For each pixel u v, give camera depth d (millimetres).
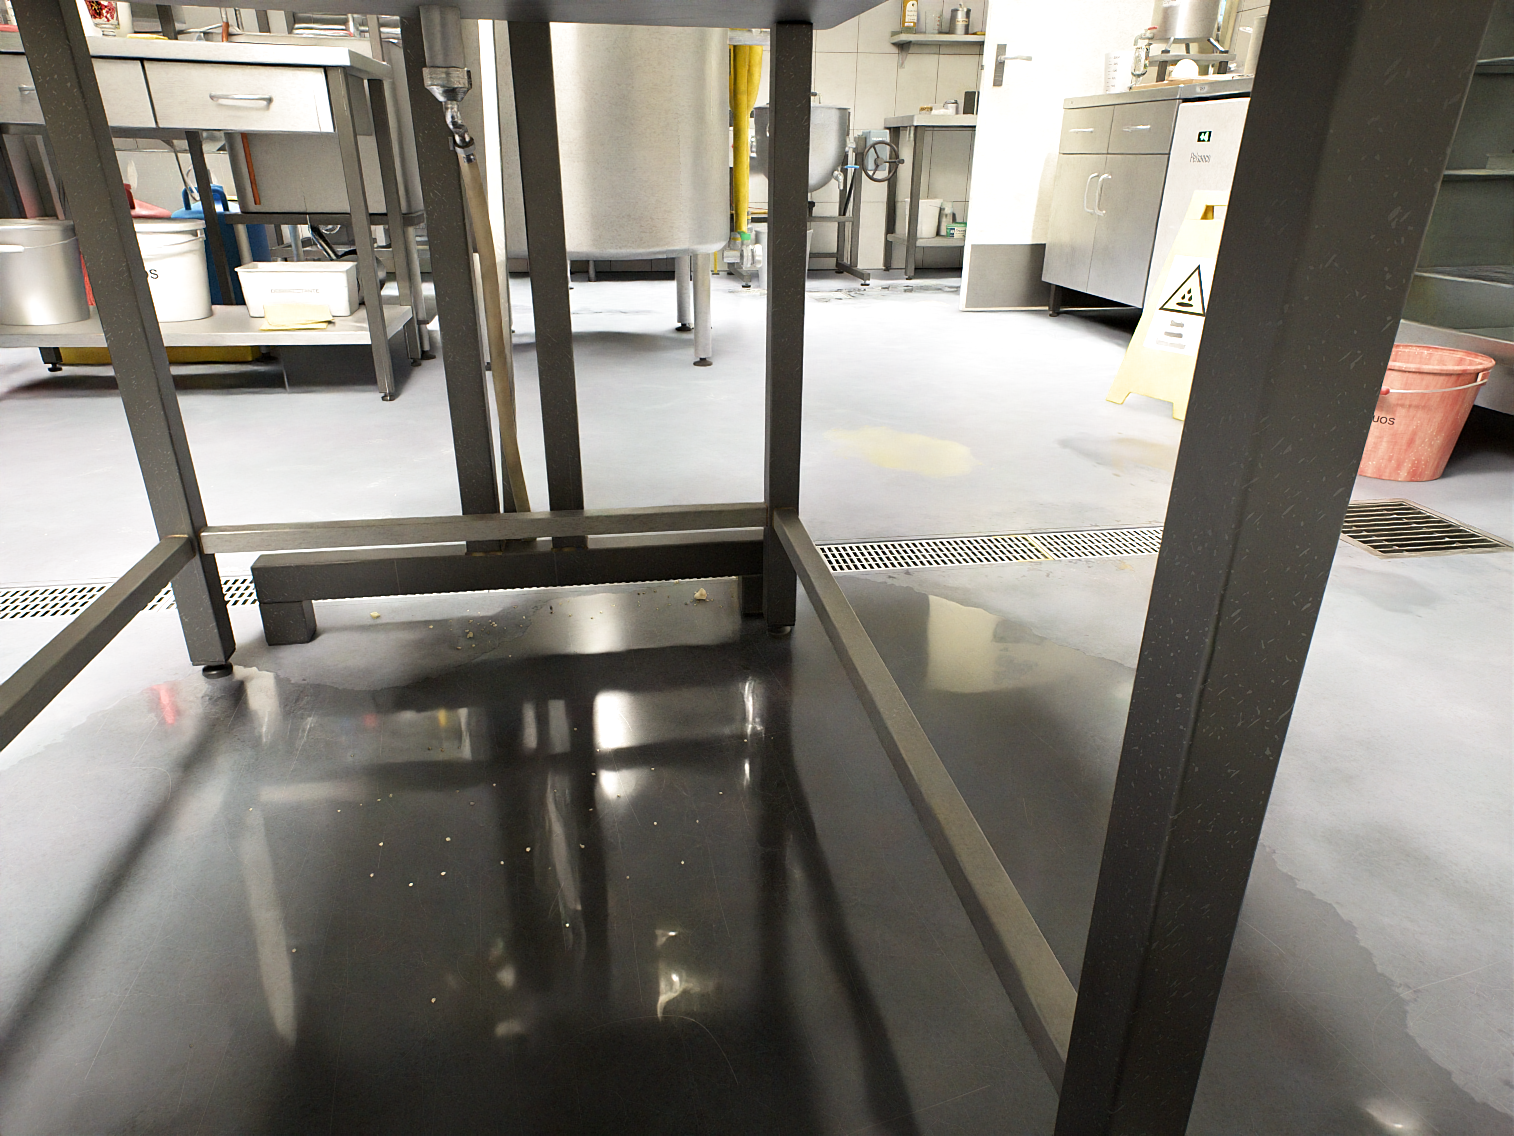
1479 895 979
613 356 3477
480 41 1561
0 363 3219
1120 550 1815
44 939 912
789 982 863
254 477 2165
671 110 2976
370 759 1173
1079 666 1397
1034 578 1684
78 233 1109
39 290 2711
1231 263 352
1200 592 380
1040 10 4030
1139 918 440
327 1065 787
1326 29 304
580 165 2926
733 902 953
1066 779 1145
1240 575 366
